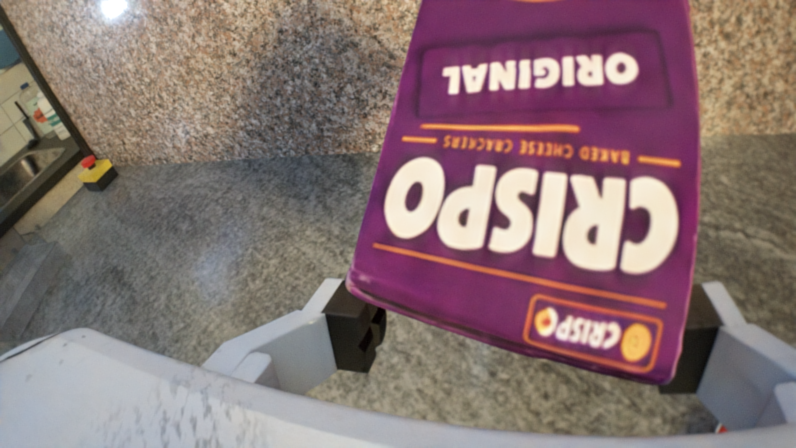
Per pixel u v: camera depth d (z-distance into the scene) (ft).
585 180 0.193
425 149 0.259
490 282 0.205
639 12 0.198
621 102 0.192
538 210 0.203
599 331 0.165
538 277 0.191
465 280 0.214
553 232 0.195
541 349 0.187
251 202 2.292
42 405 0.200
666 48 0.183
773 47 0.987
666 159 0.169
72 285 2.261
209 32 2.163
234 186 2.496
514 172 0.218
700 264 0.999
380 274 0.247
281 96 2.261
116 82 2.747
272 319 1.579
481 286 0.208
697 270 0.991
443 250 0.228
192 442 0.165
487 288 0.205
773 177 1.033
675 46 0.180
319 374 0.299
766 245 0.889
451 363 1.169
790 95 1.030
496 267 0.206
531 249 0.198
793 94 1.019
